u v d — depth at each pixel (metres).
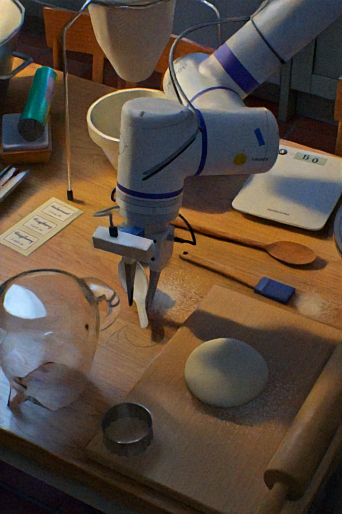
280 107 3.337
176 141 1.417
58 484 1.494
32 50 3.764
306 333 1.508
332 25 3.069
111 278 1.638
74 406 1.429
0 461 2.300
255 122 1.461
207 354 1.433
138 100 1.448
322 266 1.652
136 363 1.491
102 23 1.648
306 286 1.615
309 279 1.628
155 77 3.602
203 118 1.441
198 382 1.400
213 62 1.547
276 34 1.513
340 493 1.309
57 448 1.373
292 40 1.519
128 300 1.573
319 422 1.308
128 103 1.431
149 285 1.543
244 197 1.770
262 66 1.533
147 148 1.410
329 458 1.331
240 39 1.534
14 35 1.888
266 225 1.737
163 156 1.417
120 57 1.689
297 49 1.538
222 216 1.759
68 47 2.157
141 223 1.479
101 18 1.642
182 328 1.521
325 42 3.116
